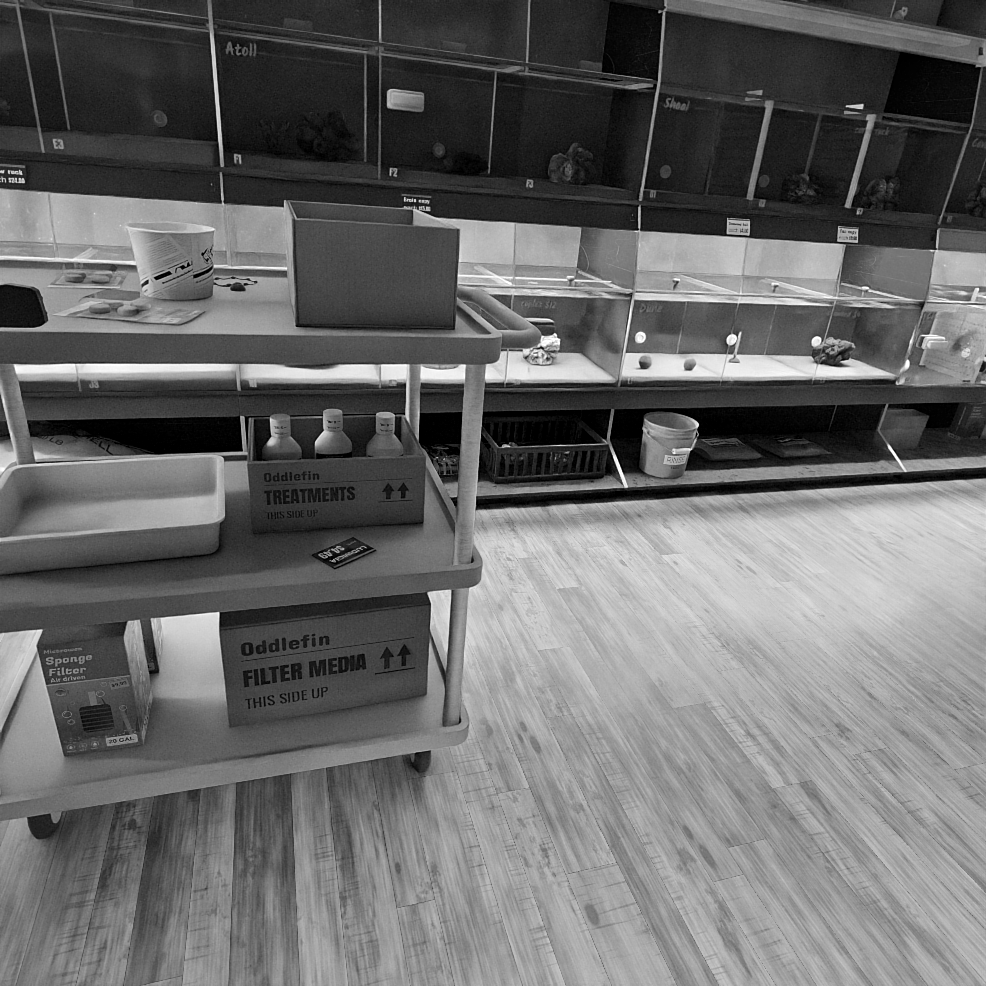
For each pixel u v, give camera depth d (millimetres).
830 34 2474
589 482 2392
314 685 1151
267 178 1857
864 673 1638
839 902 1103
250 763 1058
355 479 1089
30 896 1006
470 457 959
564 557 2010
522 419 2571
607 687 1518
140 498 1146
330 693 1169
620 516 2281
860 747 1417
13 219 2083
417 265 898
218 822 1140
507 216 2066
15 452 1179
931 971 1016
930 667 1680
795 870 1148
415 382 1328
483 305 1170
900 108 2673
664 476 2475
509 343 947
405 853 1117
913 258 2654
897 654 1717
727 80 2518
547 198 2090
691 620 1776
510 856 1128
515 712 1425
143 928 979
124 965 933
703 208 2258
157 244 932
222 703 1182
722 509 2396
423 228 881
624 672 1568
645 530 2206
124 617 895
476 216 2038
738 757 1364
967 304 2682
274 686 1126
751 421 2972
